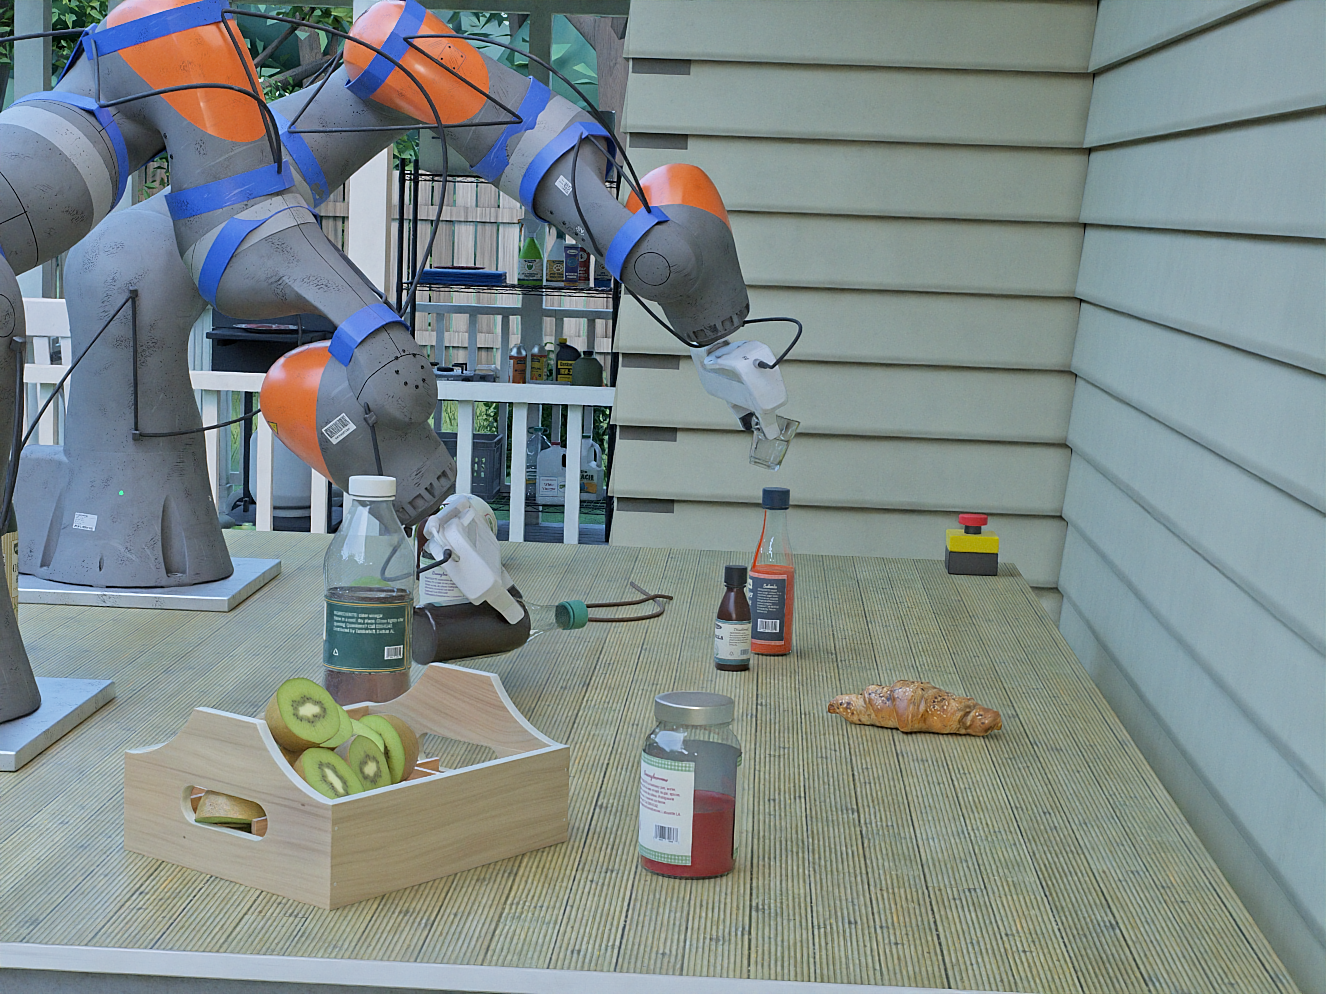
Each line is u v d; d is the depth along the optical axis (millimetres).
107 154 2247
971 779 2102
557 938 1609
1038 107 3686
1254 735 2301
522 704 2343
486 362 16213
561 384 9663
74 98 2257
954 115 3692
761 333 3747
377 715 1832
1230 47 2564
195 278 2365
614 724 2269
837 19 3685
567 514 5936
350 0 9870
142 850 1771
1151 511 2895
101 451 2836
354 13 5779
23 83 7397
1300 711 2088
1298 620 2091
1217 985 1562
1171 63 2949
